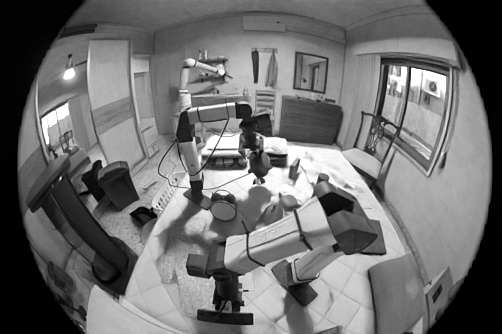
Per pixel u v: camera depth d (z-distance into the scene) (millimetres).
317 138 2820
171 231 568
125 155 1629
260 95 2840
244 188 852
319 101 2431
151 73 2383
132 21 998
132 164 1799
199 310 205
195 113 502
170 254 466
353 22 1350
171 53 2173
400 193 1185
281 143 1143
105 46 675
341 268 437
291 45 2207
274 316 310
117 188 1149
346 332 200
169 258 450
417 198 894
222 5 1454
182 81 1902
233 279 278
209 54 2358
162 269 404
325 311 300
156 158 2246
